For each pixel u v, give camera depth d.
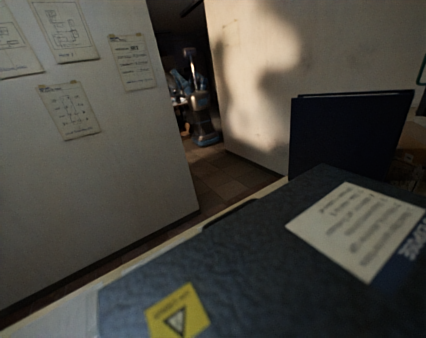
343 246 0.207
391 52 0.999
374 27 1.019
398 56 0.982
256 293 0.180
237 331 0.157
